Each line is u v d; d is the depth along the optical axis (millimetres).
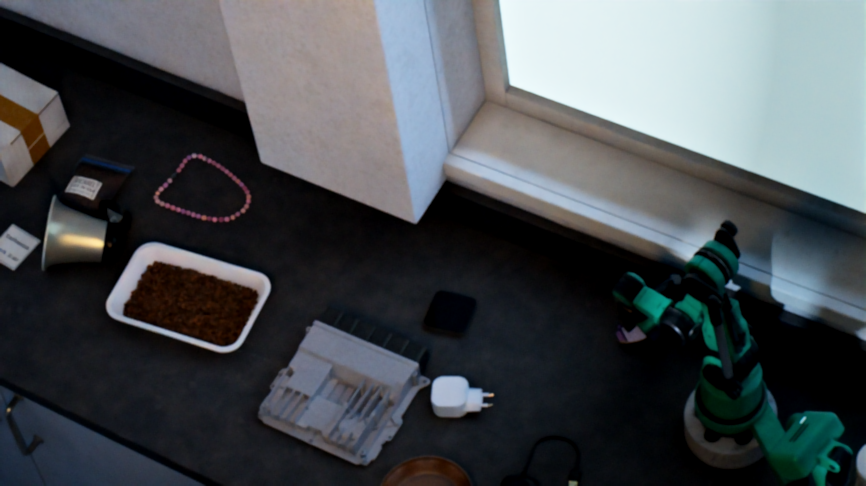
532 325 3562
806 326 3362
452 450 3438
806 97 3231
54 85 4103
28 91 3976
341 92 3444
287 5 3356
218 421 3558
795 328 3375
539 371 3502
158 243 3774
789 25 3140
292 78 3498
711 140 3442
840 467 2799
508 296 3609
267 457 3495
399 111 3409
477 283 3638
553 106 3601
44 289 3799
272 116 3617
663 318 3256
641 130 3531
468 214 3690
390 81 3348
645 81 3433
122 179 3908
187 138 3960
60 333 3732
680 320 3238
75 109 4055
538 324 3561
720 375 3173
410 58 3383
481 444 3435
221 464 3503
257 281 3694
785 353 3429
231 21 3480
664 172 3515
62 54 4102
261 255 3760
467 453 3429
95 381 3654
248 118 3879
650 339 3499
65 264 3826
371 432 3480
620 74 3458
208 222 3828
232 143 3933
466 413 3478
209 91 3916
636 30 3356
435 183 3616
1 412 3895
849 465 2817
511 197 3574
